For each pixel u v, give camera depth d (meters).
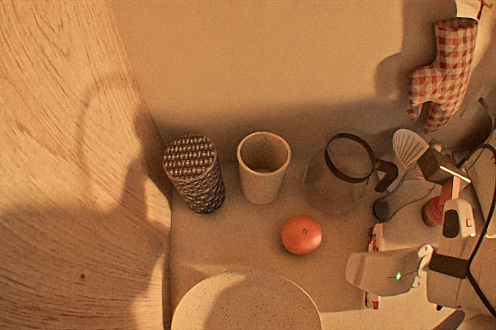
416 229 0.317
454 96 0.209
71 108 0.112
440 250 0.139
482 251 0.087
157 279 0.237
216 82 0.252
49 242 0.078
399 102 0.293
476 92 0.243
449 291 0.103
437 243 0.293
